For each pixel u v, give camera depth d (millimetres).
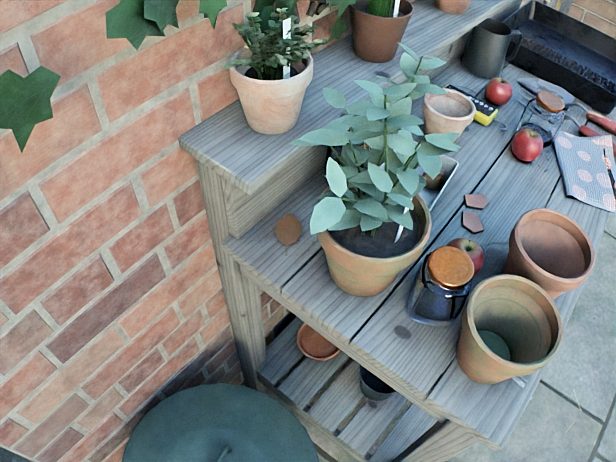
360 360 699
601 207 766
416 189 492
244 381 1356
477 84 1000
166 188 620
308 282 660
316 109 620
